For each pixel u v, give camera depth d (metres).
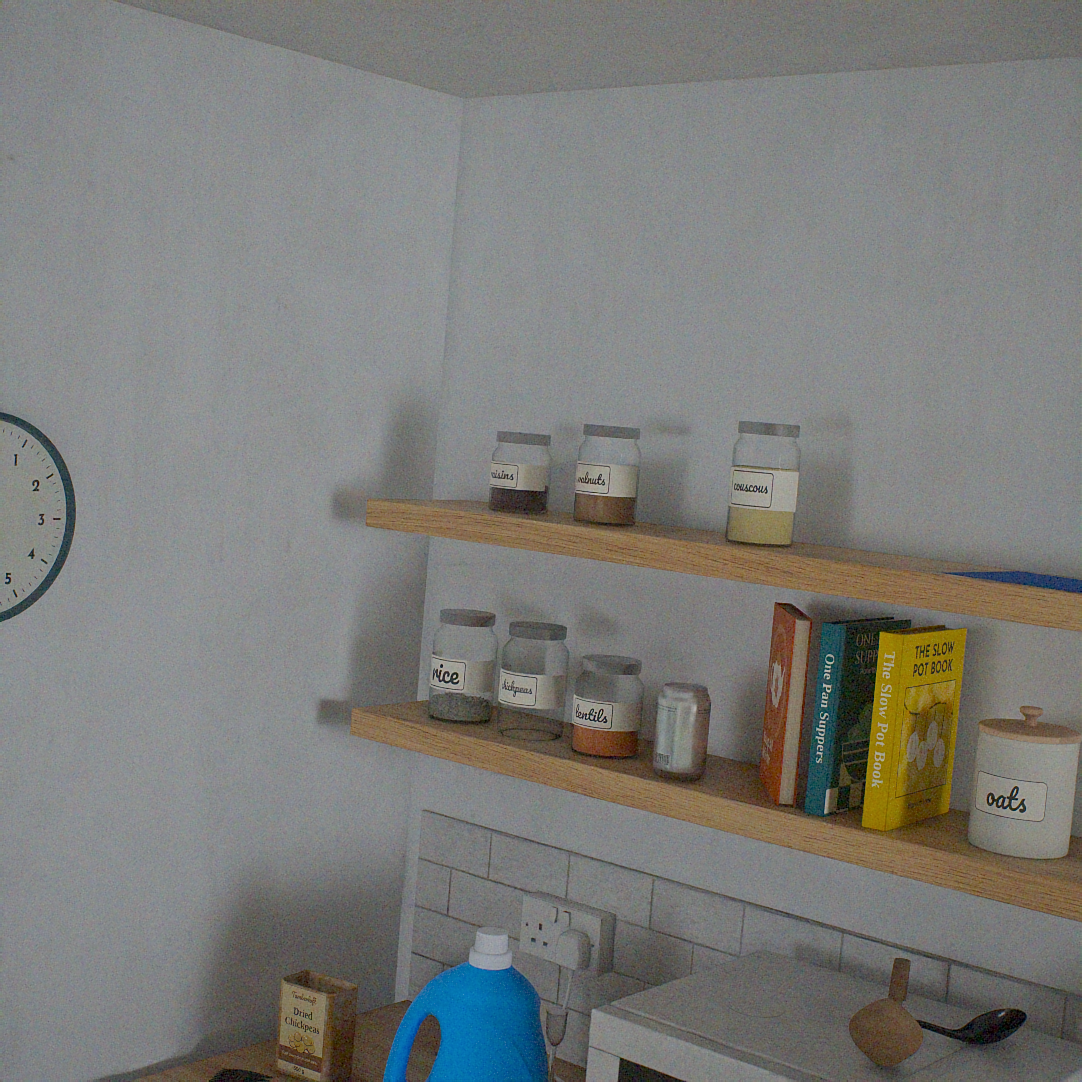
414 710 2.505
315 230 2.443
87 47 2.126
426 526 2.390
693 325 2.374
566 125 2.515
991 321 2.096
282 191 2.389
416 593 2.681
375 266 2.540
